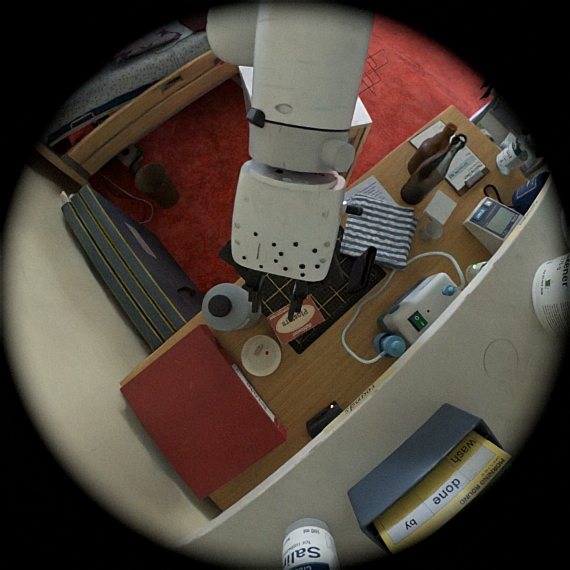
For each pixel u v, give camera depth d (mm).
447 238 642
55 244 785
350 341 601
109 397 550
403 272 627
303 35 118
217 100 1720
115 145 1221
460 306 234
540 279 226
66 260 788
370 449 214
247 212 214
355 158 849
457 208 656
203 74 1248
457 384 222
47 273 647
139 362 770
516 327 230
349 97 149
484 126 1165
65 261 778
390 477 186
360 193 654
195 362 547
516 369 223
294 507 206
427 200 660
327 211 201
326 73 132
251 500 207
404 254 610
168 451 523
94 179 1626
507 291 236
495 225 593
